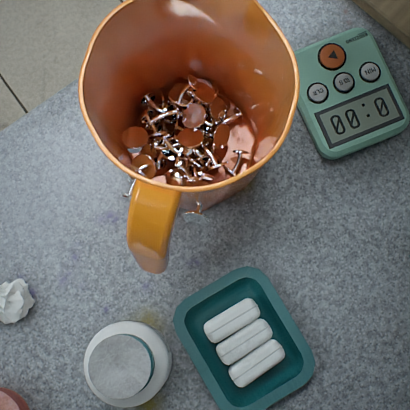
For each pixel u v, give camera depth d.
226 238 0.525
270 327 0.511
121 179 0.532
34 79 1.496
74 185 0.531
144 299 0.517
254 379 0.483
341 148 0.519
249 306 0.487
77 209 0.528
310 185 0.532
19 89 1.492
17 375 0.508
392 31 0.546
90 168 0.533
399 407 0.505
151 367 0.434
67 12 1.521
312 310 0.516
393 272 0.521
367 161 0.535
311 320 0.515
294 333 0.498
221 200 0.512
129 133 0.491
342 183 0.532
